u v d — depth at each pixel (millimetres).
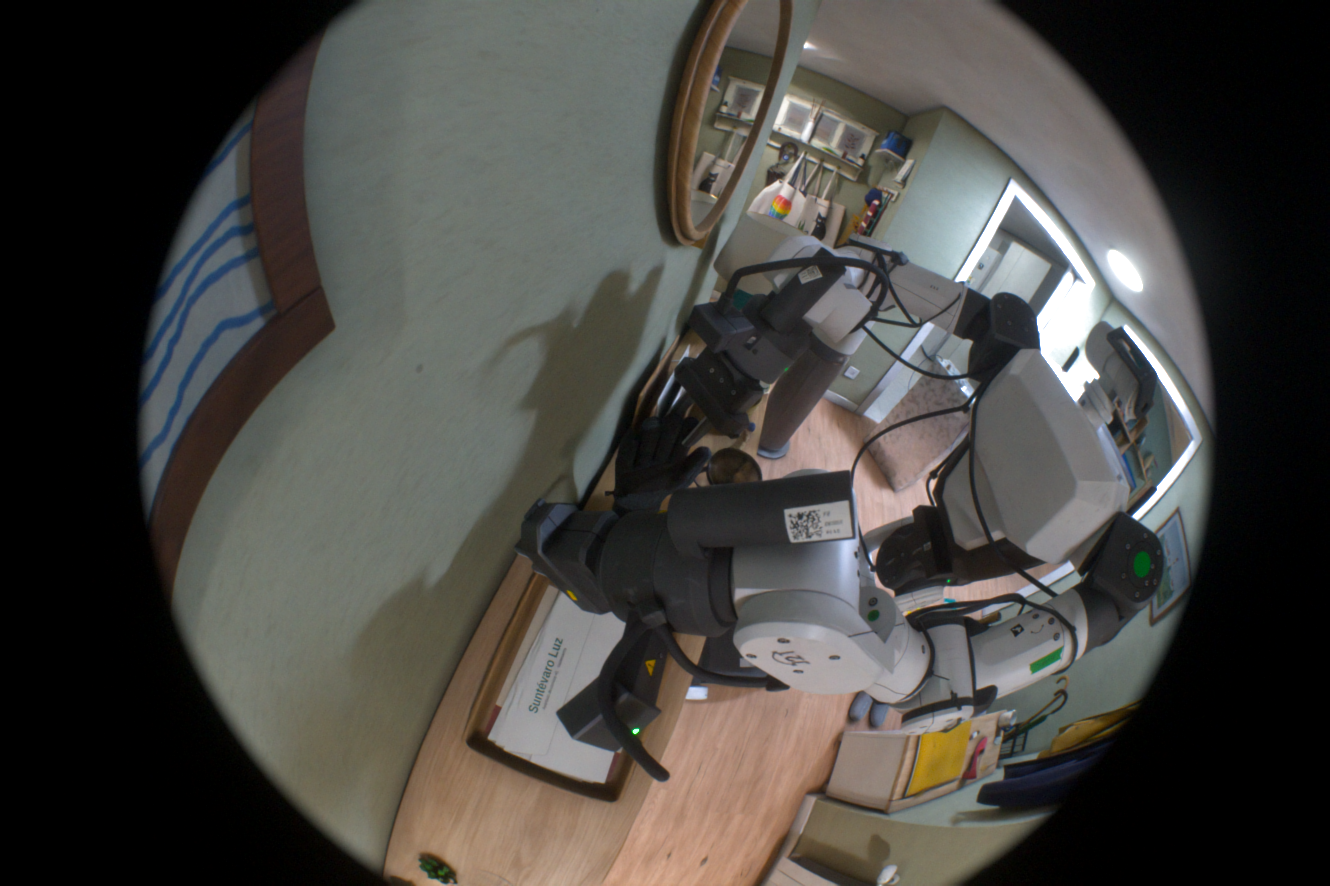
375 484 125
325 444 87
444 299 133
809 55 1002
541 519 236
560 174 163
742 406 396
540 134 124
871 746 750
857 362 2119
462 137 84
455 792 153
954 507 364
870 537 583
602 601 247
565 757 223
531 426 302
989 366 358
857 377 2198
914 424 1803
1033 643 142
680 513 174
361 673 112
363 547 121
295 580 70
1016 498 249
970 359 440
